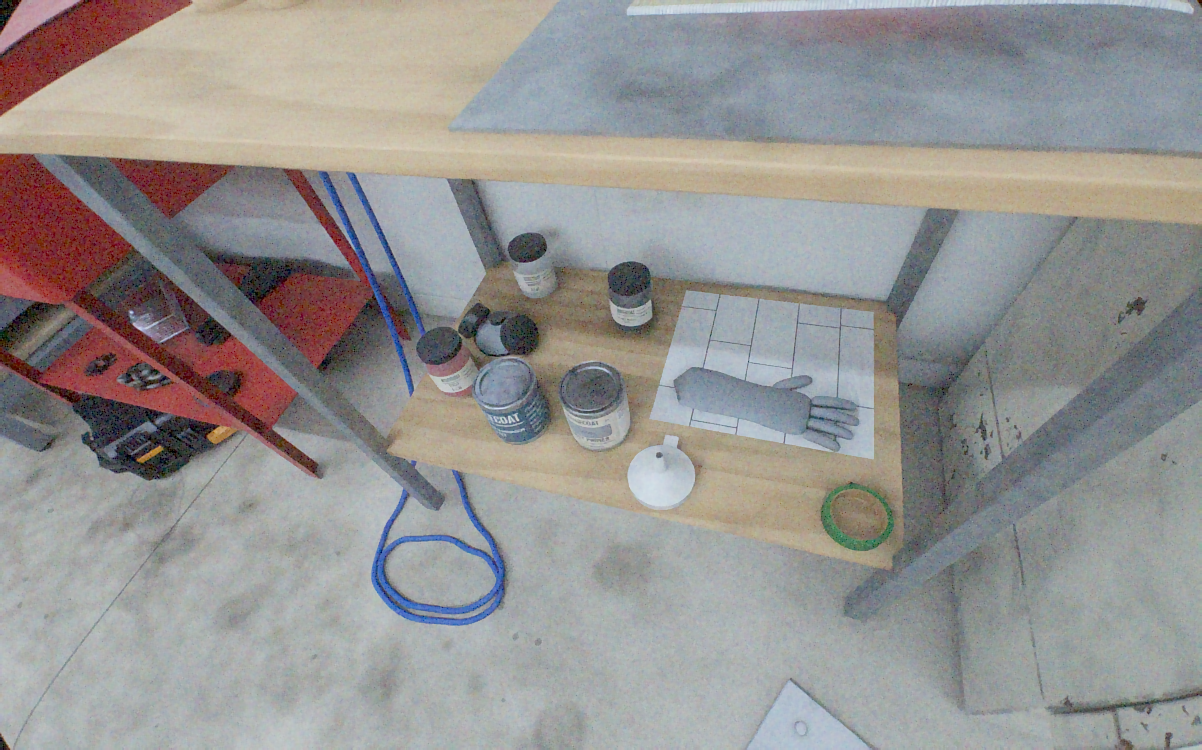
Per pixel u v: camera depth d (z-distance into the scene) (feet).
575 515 3.604
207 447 4.271
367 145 1.015
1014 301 2.836
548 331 3.492
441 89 1.130
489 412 2.707
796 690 2.795
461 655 3.145
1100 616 1.835
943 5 1.045
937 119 0.809
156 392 3.900
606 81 1.032
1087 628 1.887
